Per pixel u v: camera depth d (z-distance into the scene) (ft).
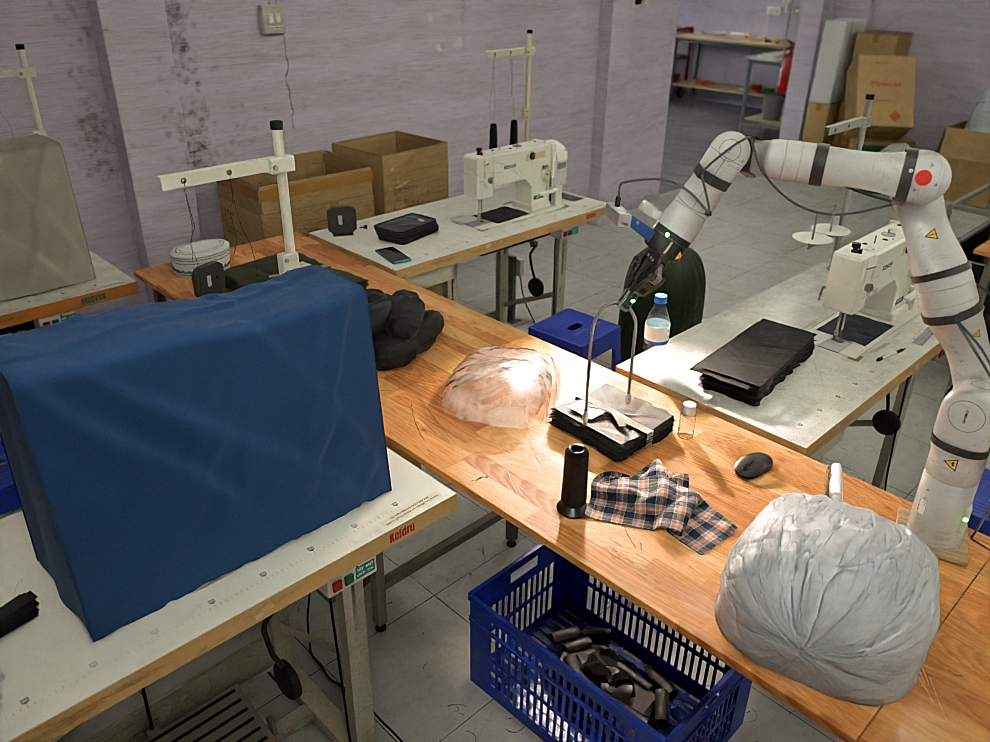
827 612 3.954
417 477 5.682
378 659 7.400
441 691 7.095
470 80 14.972
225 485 4.603
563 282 11.955
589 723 6.799
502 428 6.267
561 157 11.256
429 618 7.856
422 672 7.276
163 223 11.507
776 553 4.208
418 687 7.129
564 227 11.079
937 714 3.984
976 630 4.478
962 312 4.516
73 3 10.081
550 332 10.195
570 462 5.147
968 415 4.606
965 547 5.037
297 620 7.810
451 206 11.474
